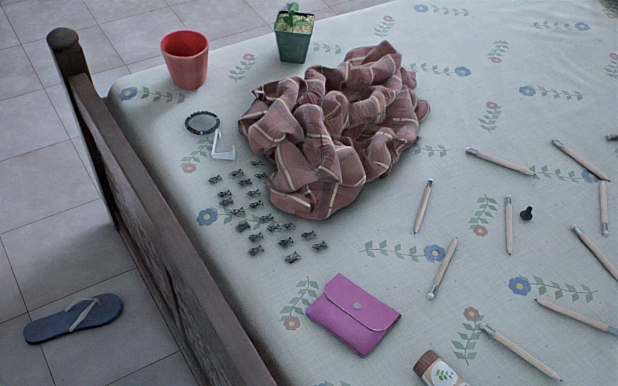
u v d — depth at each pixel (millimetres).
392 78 1281
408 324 1000
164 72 1375
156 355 1508
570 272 1084
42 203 1792
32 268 1648
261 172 1197
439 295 1038
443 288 1046
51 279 1630
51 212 1773
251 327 1001
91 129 1296
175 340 1537
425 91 1388
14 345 1504
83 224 1752
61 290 1610
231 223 1111
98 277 1642
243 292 1029
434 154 1255
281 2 2538
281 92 1245
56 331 1516
